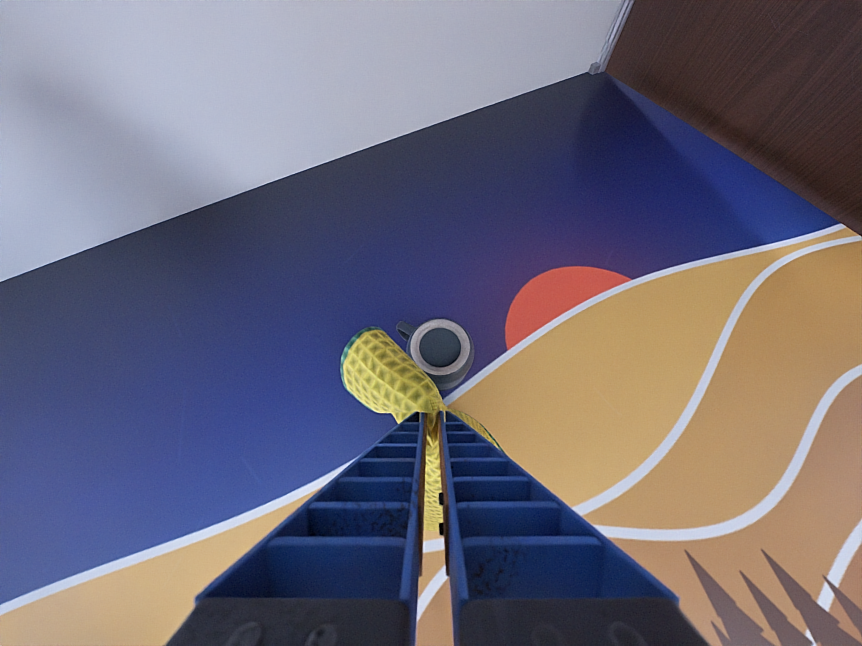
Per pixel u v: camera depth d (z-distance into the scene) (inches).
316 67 17.90
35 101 13.88
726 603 10.68
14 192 16.19
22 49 12.51
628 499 12.30
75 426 14.83
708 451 12.93
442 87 22.44
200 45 14.92
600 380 14.56
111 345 16.83
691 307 16.07
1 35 11.97
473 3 18.80
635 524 11.90
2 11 11.53
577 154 22.14
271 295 17.81
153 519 12.82
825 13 18.06
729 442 13.04
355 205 20.87
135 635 11.10
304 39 16.58
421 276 17.87
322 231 19.92
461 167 22.11
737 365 14.54
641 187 20.29
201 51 15.12
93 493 13.40
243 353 16.19
